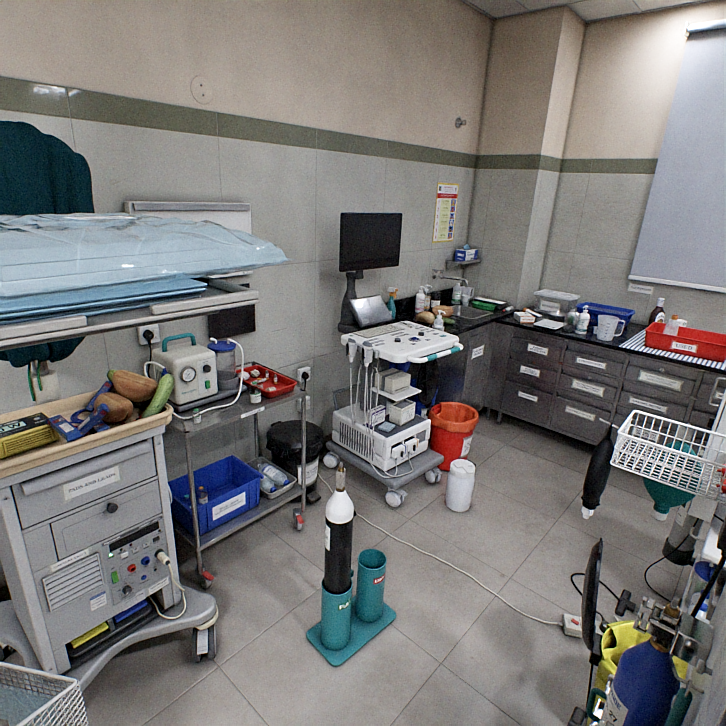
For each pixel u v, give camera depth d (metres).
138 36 1.790
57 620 1.420
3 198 1.239
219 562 2.261
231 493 2.124
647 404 2.990
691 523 2.092
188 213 2.060
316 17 2.335
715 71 2.930
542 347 3.365
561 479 3.061
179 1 1.862
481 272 3.926
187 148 2.033
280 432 2.635
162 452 1.529
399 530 2.531
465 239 3.928
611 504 2.833
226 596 2.077
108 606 1.537
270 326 2.634
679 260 3.280
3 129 1.238
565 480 3.052
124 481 1.463
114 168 1.844
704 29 2.895
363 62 2.631
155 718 1.594
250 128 2.225
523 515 2.698
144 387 1.498
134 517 1.520
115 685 1.692
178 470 2.437
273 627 1.942
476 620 2.018
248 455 2.770
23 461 1.192
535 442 3.507
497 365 3.639
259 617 1.984
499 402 3.703
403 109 2.970
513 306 3.807
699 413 2.812
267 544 2.388
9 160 1.236
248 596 2.082
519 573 2.281
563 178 3.713
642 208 3.406
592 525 2.642
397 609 2.053
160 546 1.625
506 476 3.065
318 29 2.362
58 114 1.667
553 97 3.315
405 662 1.824
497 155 3.610
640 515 2.746
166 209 1.970
